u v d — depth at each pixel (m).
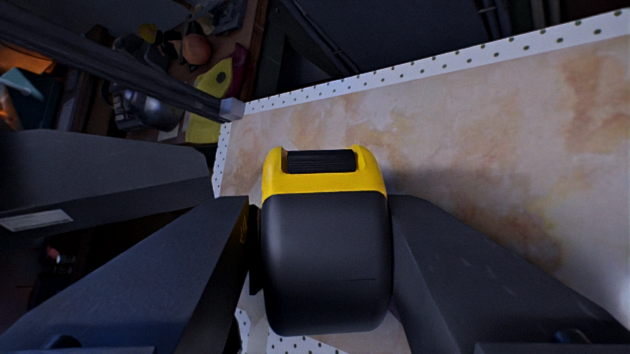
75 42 0.364
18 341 0.059
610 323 0.063
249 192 0.454
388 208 0.105
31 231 0.123
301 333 0.109
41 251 2.892
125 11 1.103
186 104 0.465
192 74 0.985
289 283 0.096
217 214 0.105
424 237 0.091
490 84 0.280
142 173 0.123
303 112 0.420
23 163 0.117
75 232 2.957
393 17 0.747
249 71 0.802
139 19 1.139
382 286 0.099
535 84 0.259
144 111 0.906
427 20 0.734
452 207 0.279
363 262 0.097
